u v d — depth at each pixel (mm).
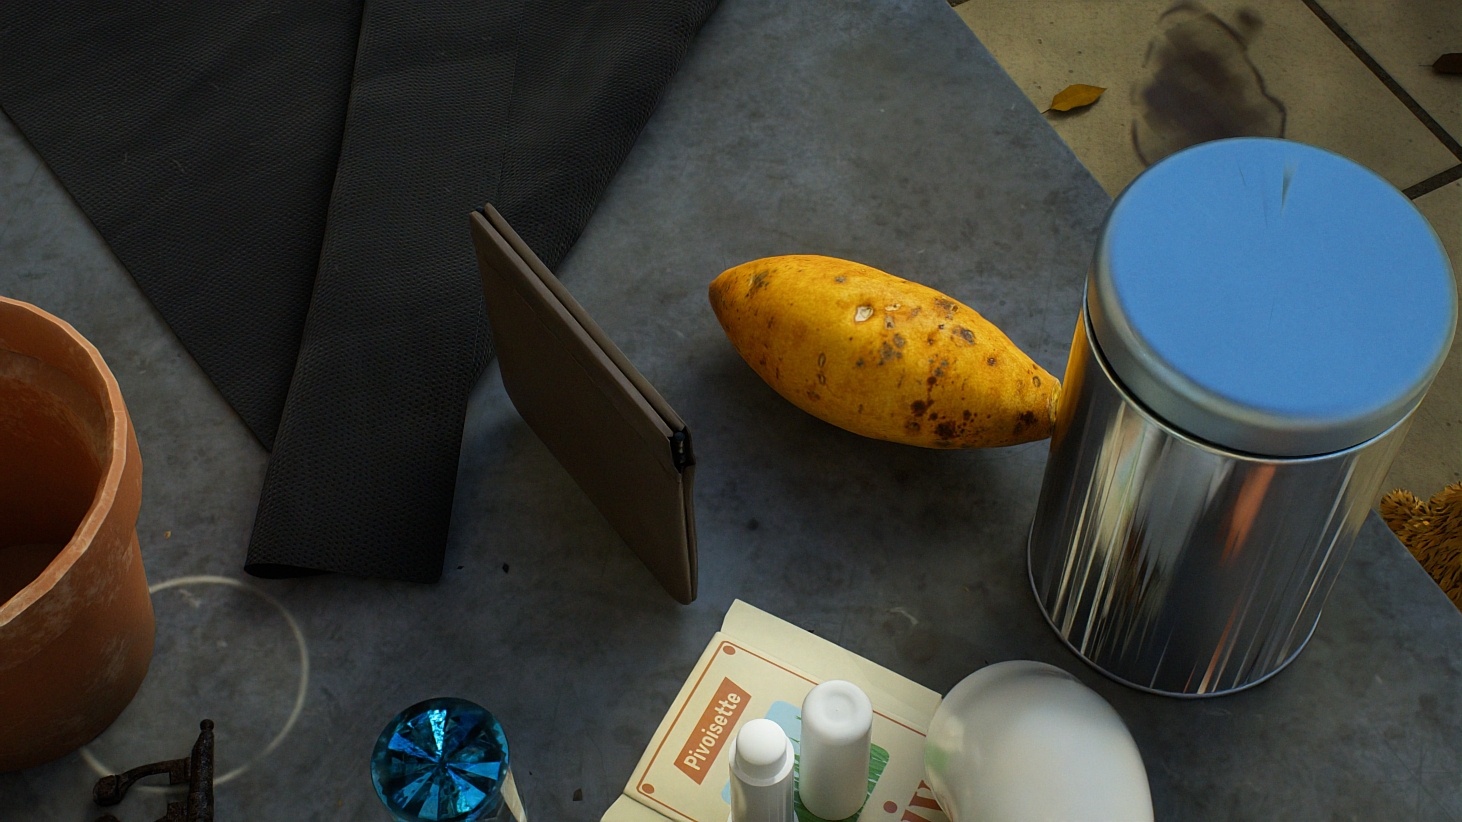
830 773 500
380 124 653
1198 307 445
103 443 509
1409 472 1576
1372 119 1794
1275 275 450
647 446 505
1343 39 1855
